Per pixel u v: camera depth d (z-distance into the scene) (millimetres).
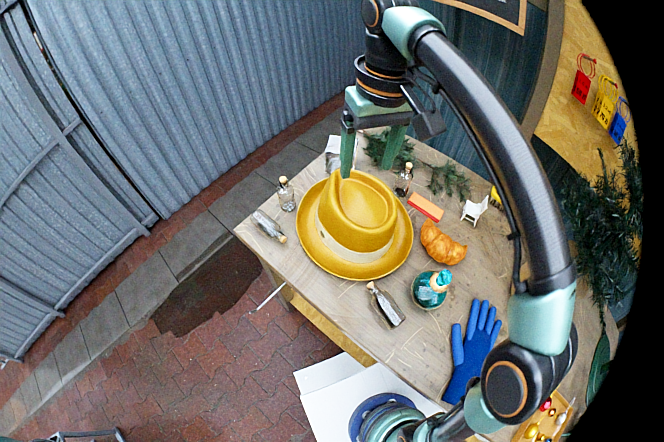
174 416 922
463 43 428
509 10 156
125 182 1434
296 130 2174
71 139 1016
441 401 248
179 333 1247
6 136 669
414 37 116
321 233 493
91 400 968
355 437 337
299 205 557
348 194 449
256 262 1449
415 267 425
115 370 1119
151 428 870
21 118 710
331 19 1754
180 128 1475
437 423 138
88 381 1060
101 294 1498
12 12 316
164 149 1490
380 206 418
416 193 516
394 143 289
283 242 513
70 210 1197
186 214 1806
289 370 1029
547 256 52
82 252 1392
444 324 338
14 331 1033
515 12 145
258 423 870
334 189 447
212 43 1268
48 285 1240
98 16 706
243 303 1303
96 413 905
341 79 2381
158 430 863
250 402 950
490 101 80
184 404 971
